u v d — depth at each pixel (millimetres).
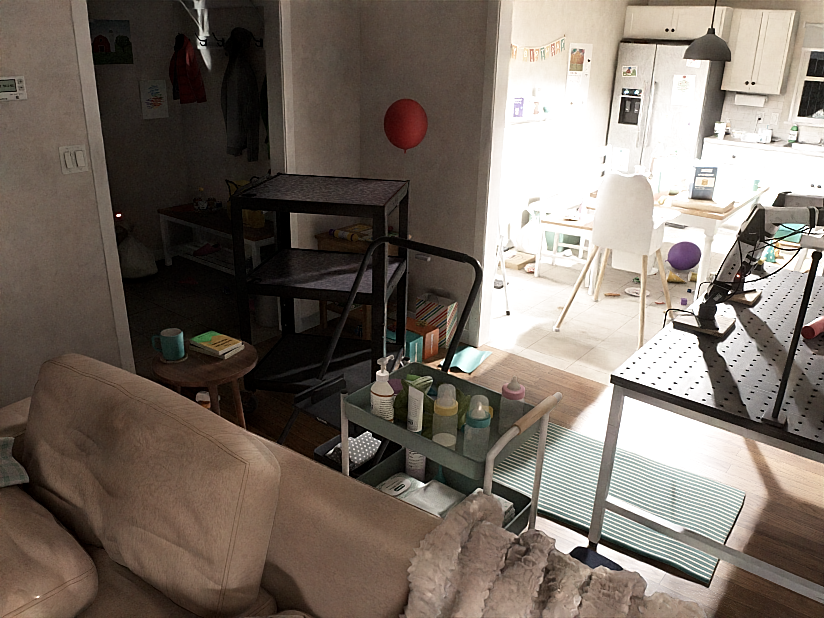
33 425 1799
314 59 3628
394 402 1696
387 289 2876
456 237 3825
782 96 6433
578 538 2423
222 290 4685
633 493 2664
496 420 1783
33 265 2724
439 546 1349
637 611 1206
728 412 1915
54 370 1824
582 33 5982
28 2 2443
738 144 6268
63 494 1669
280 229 3386
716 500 2620
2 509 1458
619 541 2389
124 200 4974
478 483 1952
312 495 1532
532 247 5628
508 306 4388
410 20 3600
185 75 4814
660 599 1201
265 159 4682
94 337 3026
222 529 1455
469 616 1244
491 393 1825
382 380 1690
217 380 2276
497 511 1531
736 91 6514
